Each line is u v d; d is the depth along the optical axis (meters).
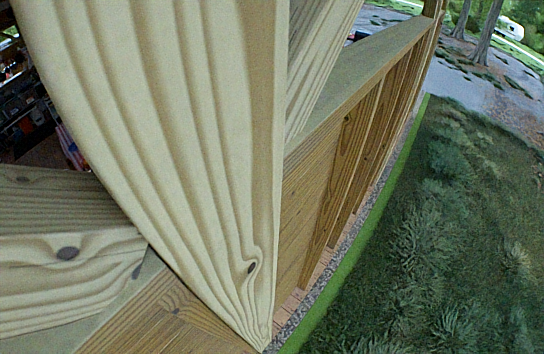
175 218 0.140
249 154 0.175
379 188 2.844
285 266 1.140
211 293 0.240
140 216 0.116
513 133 3.875
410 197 2.723
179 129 0.112
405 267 2.069
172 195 0.129
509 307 1.589
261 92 0.151
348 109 0.385
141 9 0.068
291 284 1.704
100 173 0.089
